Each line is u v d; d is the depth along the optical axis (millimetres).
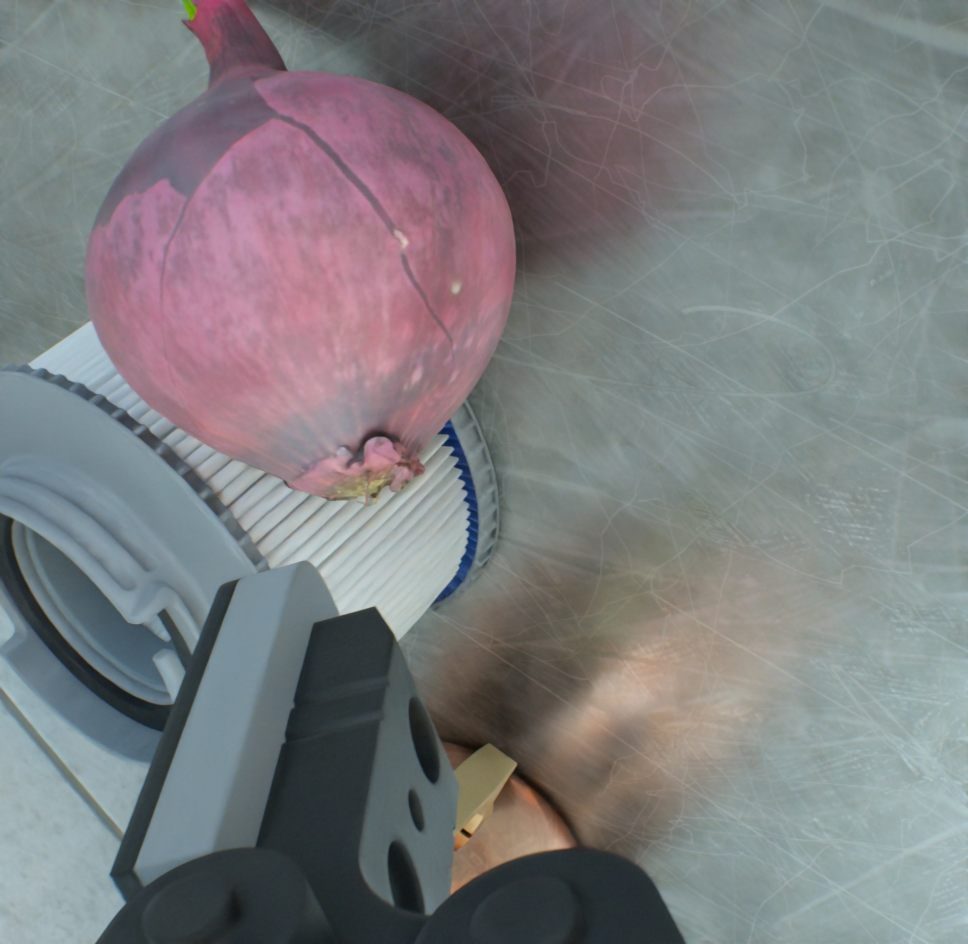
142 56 302
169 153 223
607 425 286
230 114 224
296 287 216
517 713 364
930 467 246
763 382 257
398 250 221
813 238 233
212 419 230
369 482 238
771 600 287
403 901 92
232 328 218
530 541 321
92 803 439
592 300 269
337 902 79
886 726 289
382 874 86
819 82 216
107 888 433
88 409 264
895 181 218
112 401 272
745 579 288
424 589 314
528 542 322
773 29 215
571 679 342
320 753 93
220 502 264
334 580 283
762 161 230
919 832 302
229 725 92
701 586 297
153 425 270
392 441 235
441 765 106
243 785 87
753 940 363
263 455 236
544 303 277
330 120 223
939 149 210
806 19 211
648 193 247
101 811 440
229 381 223
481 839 350
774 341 250
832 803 313
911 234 222
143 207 221
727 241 243
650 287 259
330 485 238
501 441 307
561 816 381
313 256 216
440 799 103
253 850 77
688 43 225
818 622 283
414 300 224
